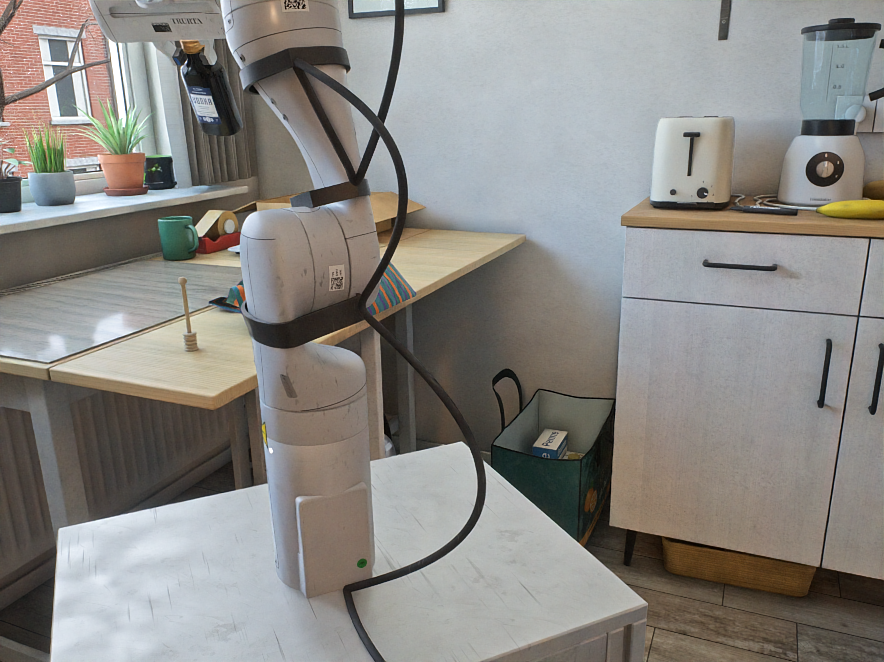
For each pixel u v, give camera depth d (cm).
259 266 56.8
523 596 64.3
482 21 197.0
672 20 179.1
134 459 185.5
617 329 205.6
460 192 212.8
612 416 194.4
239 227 233.2
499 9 194.4
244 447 158.7
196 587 66.2
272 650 58.4
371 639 59.4
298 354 58.0
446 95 206.5
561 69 192.4
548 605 63.1
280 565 66.4
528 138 200.8
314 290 57.7
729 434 157.5
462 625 60.8
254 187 238.0
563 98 194.2
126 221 191.8
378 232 212.2
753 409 154.1
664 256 152.7
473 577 67.0
